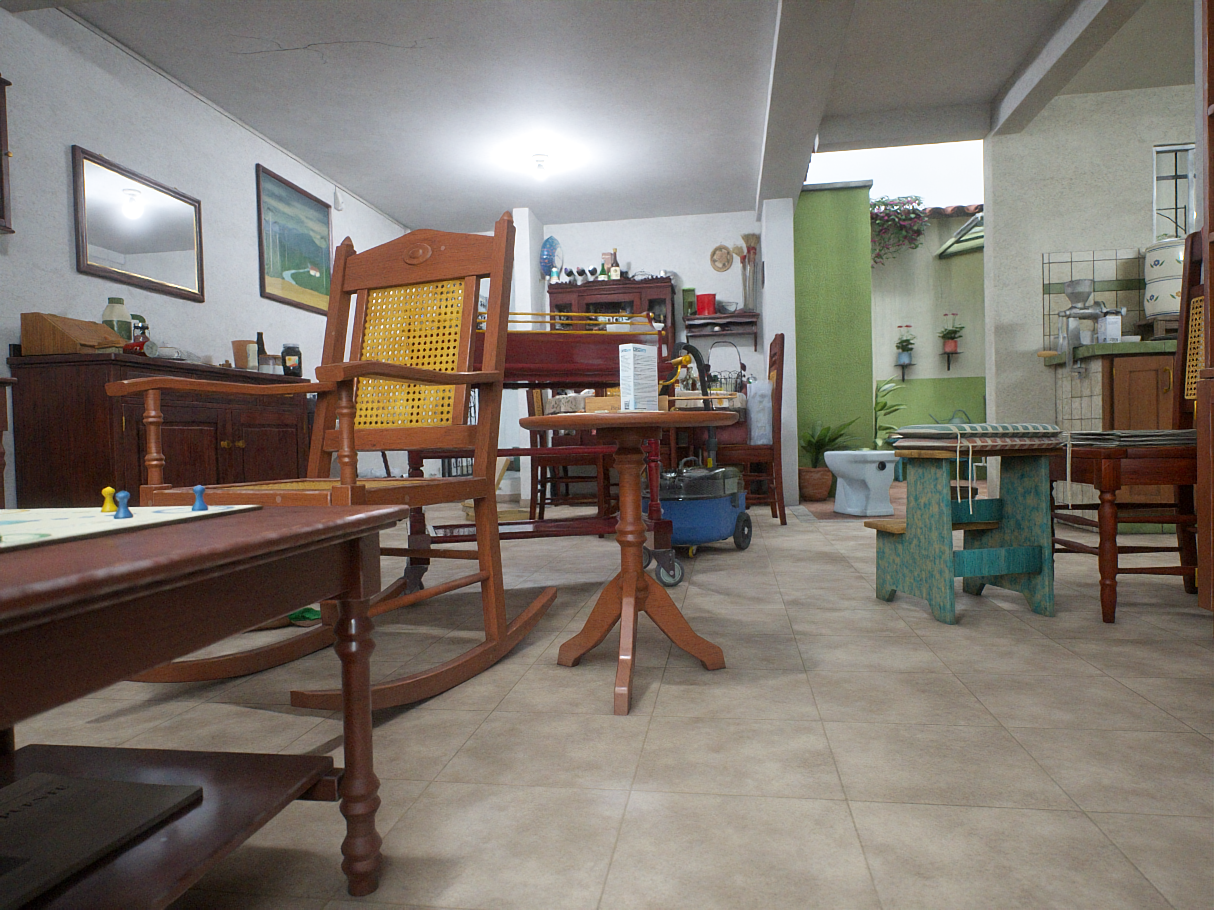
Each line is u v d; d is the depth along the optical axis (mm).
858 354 6156
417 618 2277
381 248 2004
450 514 5569
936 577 2089
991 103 4178
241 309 4155
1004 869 902
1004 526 2257
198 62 3543
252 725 1433
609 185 5408
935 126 4236
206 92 3842
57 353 2770
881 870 907
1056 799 1069
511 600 2501
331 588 820
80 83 3144
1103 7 2941
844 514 4881
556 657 1831
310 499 1368
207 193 3902
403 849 981
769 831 1002
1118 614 2109
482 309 8038
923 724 1354
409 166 4938
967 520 2242
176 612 591
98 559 523
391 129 4351
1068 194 4141
